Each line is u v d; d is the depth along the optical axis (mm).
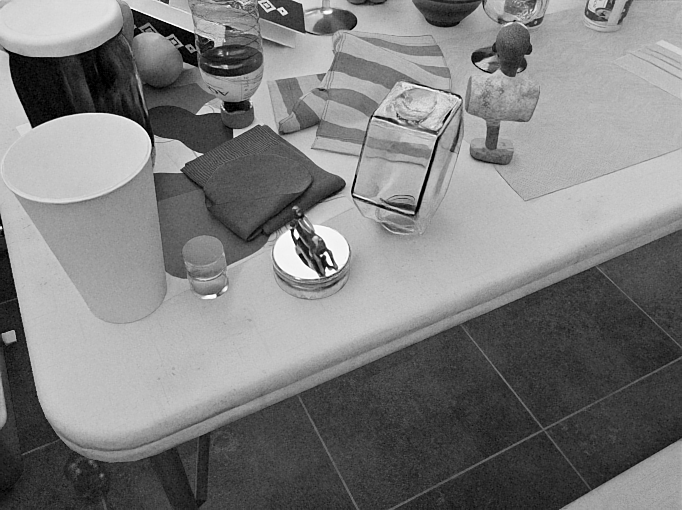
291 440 1198
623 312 1426
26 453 1171
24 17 453
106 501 1112
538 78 714
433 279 504
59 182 434
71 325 467
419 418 1234
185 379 437
